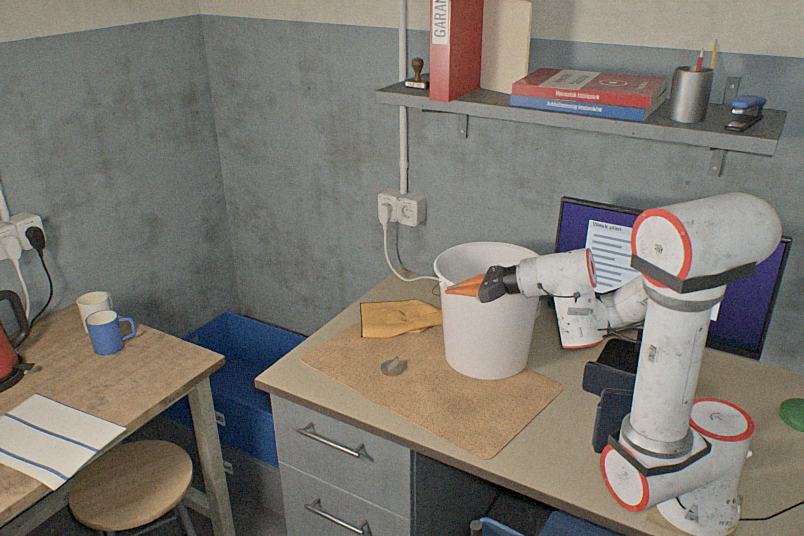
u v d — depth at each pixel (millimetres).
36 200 1879
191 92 2267
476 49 1632
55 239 1955
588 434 1493
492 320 1573
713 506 1208
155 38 2096
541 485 1358
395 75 1944
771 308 1472
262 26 2117
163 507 1694
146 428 2433
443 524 1847
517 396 1610
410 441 1480
